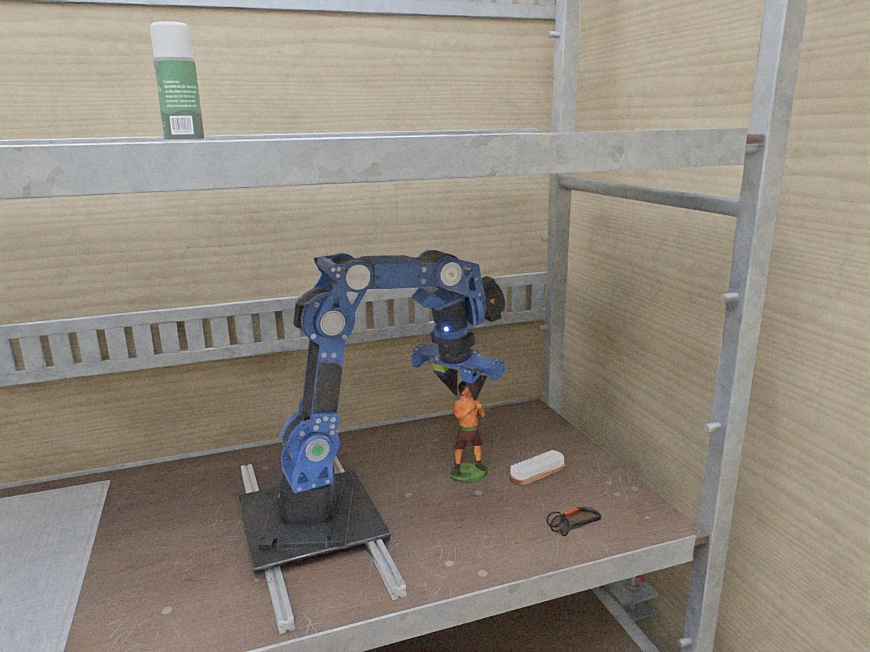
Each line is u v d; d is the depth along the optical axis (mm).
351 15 1280
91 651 789
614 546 966
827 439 939
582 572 917
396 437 1317
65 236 1227
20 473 1324
